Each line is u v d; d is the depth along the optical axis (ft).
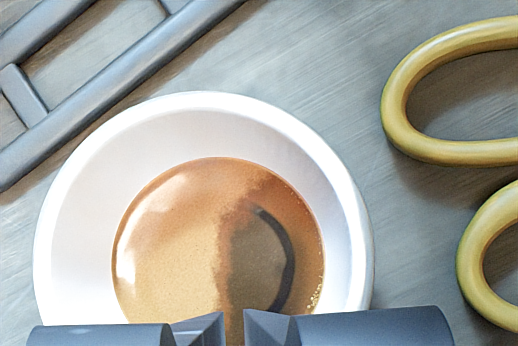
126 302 0.913
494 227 0.882
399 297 0.945
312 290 0.869
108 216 0.900
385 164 0.950
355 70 0.959
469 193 0.930
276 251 0.880
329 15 0.966
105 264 0.909
